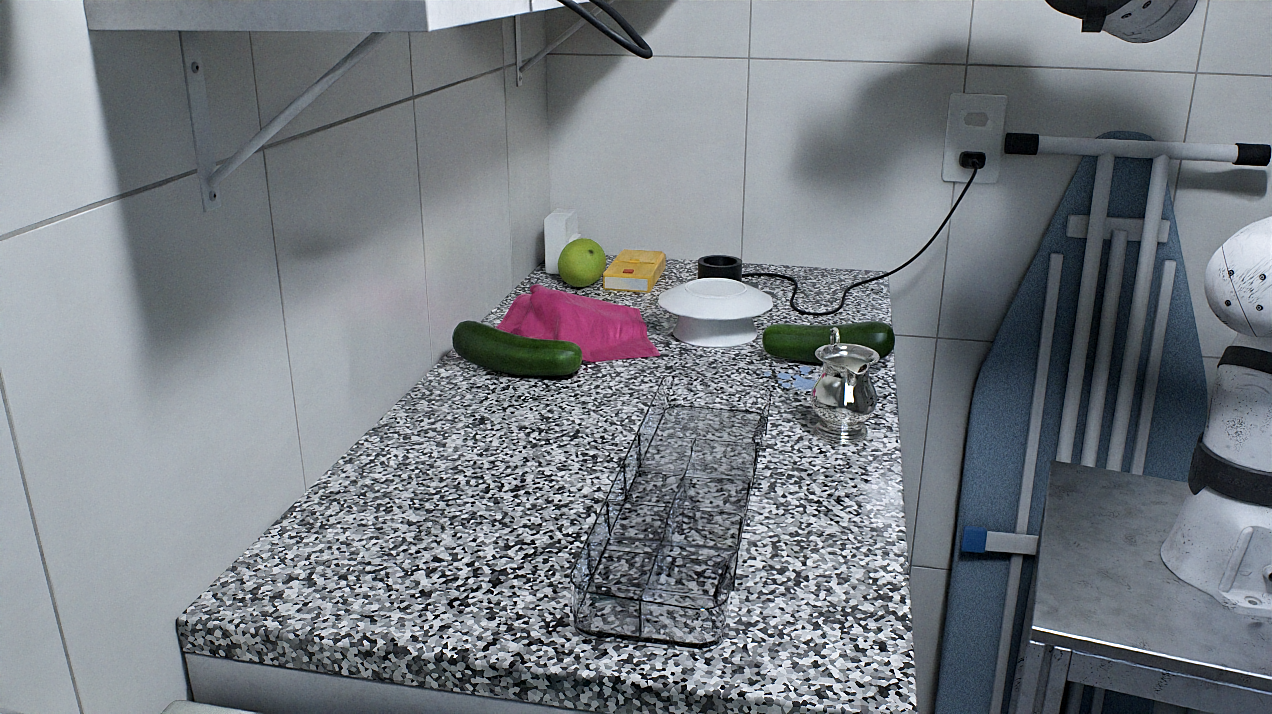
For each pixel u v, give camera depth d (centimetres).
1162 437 150.0
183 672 76.3
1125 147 136.0
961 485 166.2
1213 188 143.0
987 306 155.2
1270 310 90.3
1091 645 99.3
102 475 66.1
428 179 114.8
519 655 71.1
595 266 144.1
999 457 155.4
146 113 67.6
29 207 58.3
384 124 102.8
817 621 74.8
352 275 98.6
